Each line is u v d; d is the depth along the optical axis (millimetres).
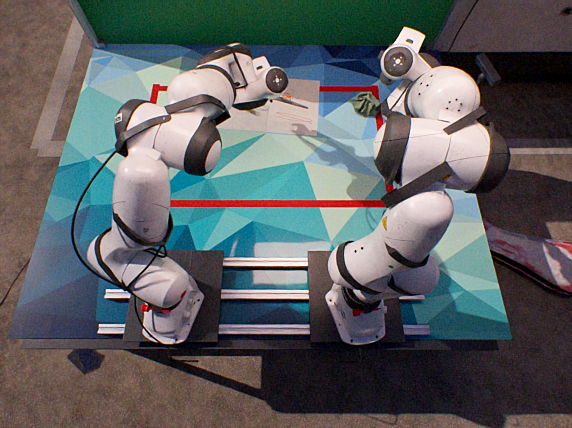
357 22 1530
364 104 1463
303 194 1320
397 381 1712
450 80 582
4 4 2809
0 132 2301
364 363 1744
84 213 1284
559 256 1779
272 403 1671
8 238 2002
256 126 1447
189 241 1242
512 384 1709
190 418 1644
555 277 1771
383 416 1651
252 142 1415
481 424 1640
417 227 579
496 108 2404
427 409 1664
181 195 1316
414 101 667
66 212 1285
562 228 2045
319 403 1672
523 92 2463
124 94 1513
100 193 1318
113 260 765
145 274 766
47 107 2387
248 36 1597
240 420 1642
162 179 658
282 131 1437
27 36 2663
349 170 1364
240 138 1423
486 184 564
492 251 1938
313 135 1430
